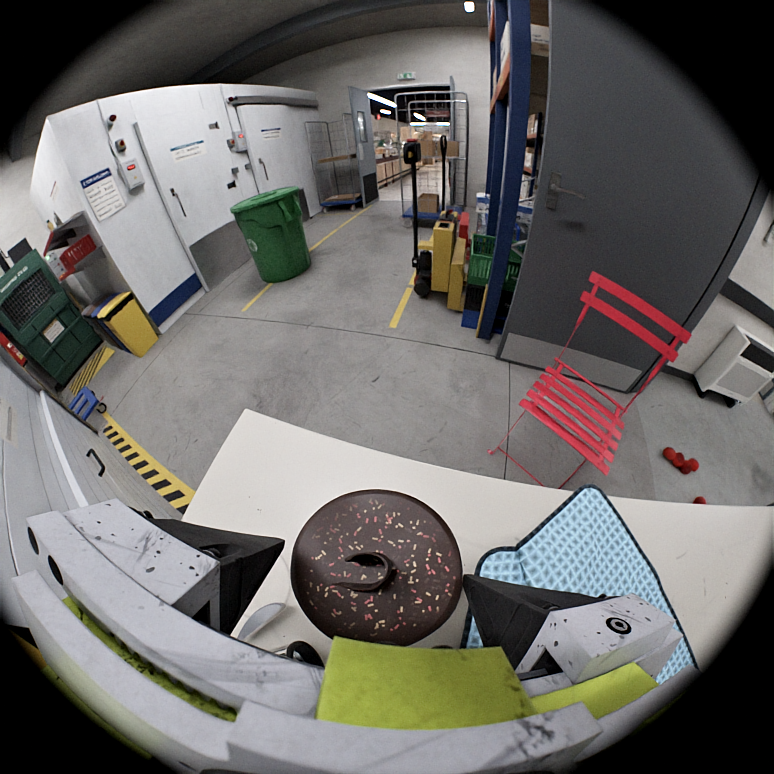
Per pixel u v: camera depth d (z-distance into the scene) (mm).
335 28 1481
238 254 2793
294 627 127
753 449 582
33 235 1187
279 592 145
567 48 235
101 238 1230
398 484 196
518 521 162
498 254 1127
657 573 94
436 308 1834
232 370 1641
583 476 941
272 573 155
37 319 1387
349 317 1856
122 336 1688
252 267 2801
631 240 630
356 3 904
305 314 1949
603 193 573
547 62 393
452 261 1500
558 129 487
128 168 1137
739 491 508
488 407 1265
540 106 1081
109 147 899
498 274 1212
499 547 150
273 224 1904
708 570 70
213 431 1331
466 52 1721
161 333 2145
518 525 160
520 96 519
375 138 4380
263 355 1698
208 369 1682
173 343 1994
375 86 2554
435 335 1646
